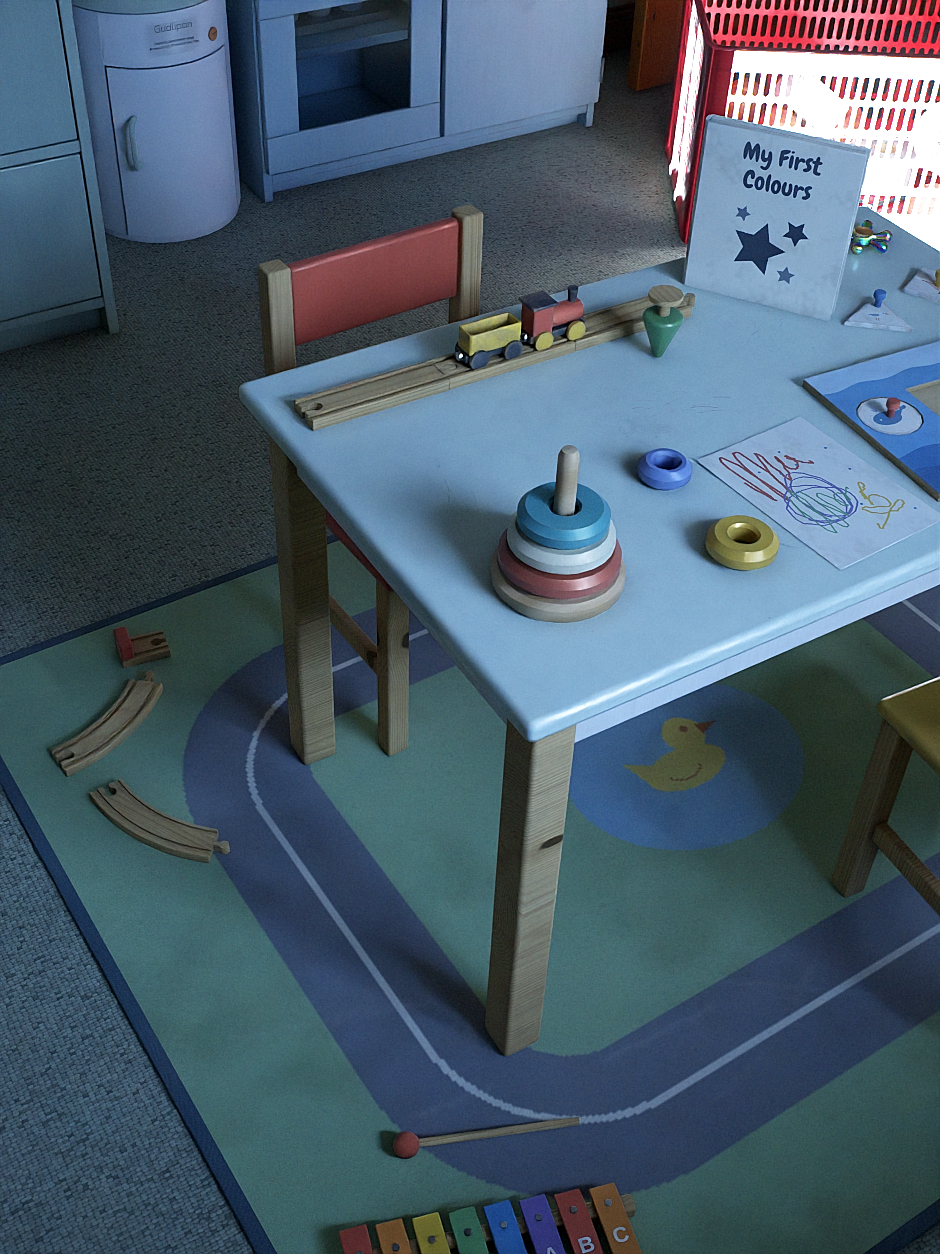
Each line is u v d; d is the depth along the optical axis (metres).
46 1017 1.466
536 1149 1.374
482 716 1.783
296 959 1.519
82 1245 1.299
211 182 2.588
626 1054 1.451
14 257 2.225
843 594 1.208
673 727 1.779
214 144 2.554
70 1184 1.340
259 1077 1.420
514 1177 1.354
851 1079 1.439
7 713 1.761
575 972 1.519
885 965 1.537
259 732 1.752
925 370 1.441
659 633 1.163
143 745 1.730
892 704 1.424
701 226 1.515
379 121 2.744
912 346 1.490
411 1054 1.443
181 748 1.729
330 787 1.692
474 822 1.661
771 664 1.866
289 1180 1.345
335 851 1.624
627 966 1.526
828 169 1.421
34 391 2.266
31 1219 1.315
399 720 1.695
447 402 1.390
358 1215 1.323
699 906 1.585
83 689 1.794
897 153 2.553
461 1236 1.287
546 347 1.442
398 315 2.464
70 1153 1.362
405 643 1.618
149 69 2.407
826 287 1.497
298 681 1.622
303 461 1.319
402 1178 1.349
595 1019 1.479
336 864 1.611
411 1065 1.434
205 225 2.627
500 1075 1.429
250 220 2.691
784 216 1.470
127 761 1.711
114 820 1.634
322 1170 1.353
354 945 1.534
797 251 1.487
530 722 1.089
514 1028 1.410
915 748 1.396
